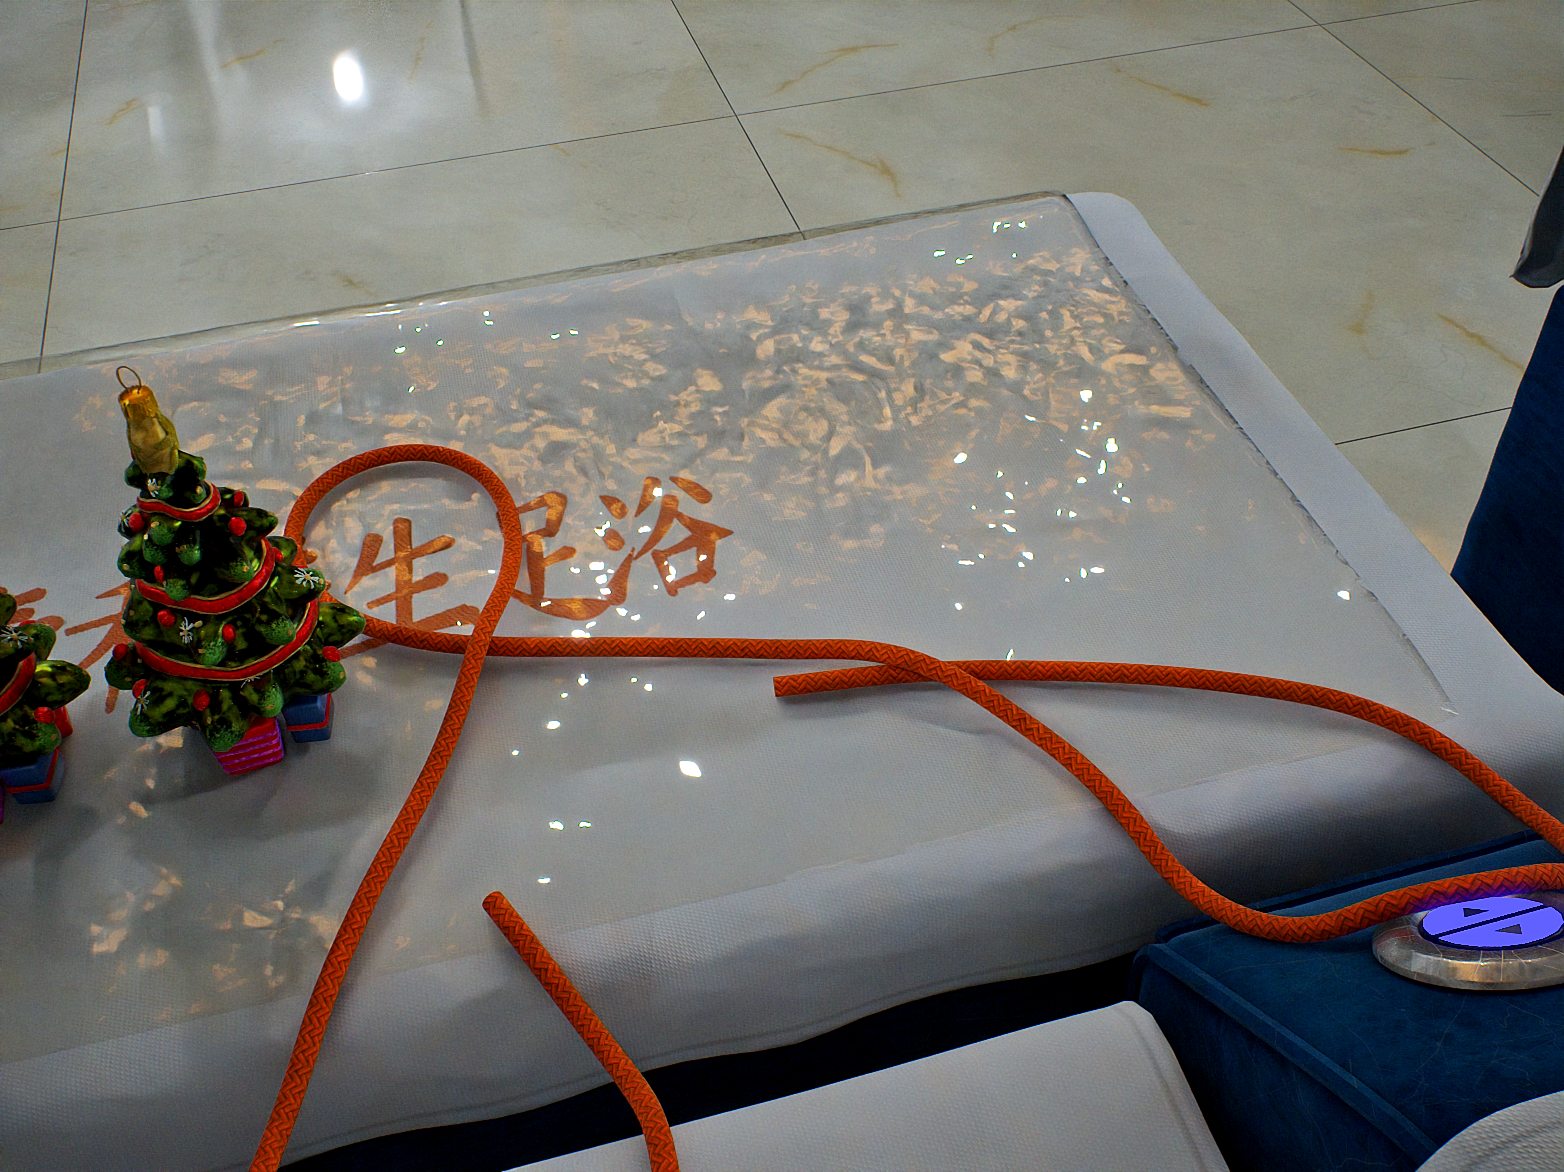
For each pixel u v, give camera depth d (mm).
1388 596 627
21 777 554
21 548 672
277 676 547
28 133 1918
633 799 563
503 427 726
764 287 808
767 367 756
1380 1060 403
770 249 836
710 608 634
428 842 552
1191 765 565
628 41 2063
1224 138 1822
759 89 1949
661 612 634
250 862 547
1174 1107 457
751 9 2127
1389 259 1622
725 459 705
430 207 1757
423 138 1879
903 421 721
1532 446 1070
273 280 1653
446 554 662
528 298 806
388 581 651
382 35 2099
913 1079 467
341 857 548
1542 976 416
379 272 1659
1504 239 1644
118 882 542
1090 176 1766
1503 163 1761
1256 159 1784
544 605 638
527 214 1739
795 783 565
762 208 1734
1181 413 720
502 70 2010
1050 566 646
